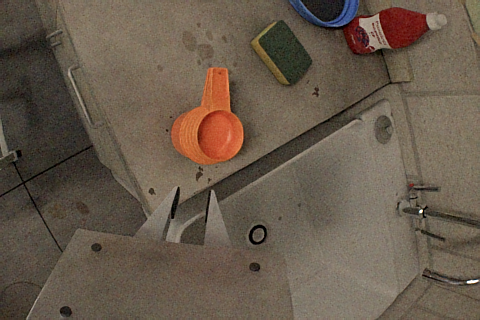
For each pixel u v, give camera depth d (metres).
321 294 1.053
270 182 1.036
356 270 1.045
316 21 0.596
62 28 0.662
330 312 0.969
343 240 1.032
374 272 0.974
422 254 0.939
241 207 0.999
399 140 0.845
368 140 0.779
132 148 0.496
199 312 0.161
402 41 0.559
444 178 0.764
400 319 0.880
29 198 1.200
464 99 0.626
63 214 1.270
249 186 0.640
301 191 1.091
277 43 0.555
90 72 0.456
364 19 0.608
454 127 0.679
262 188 1.025
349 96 0.684
